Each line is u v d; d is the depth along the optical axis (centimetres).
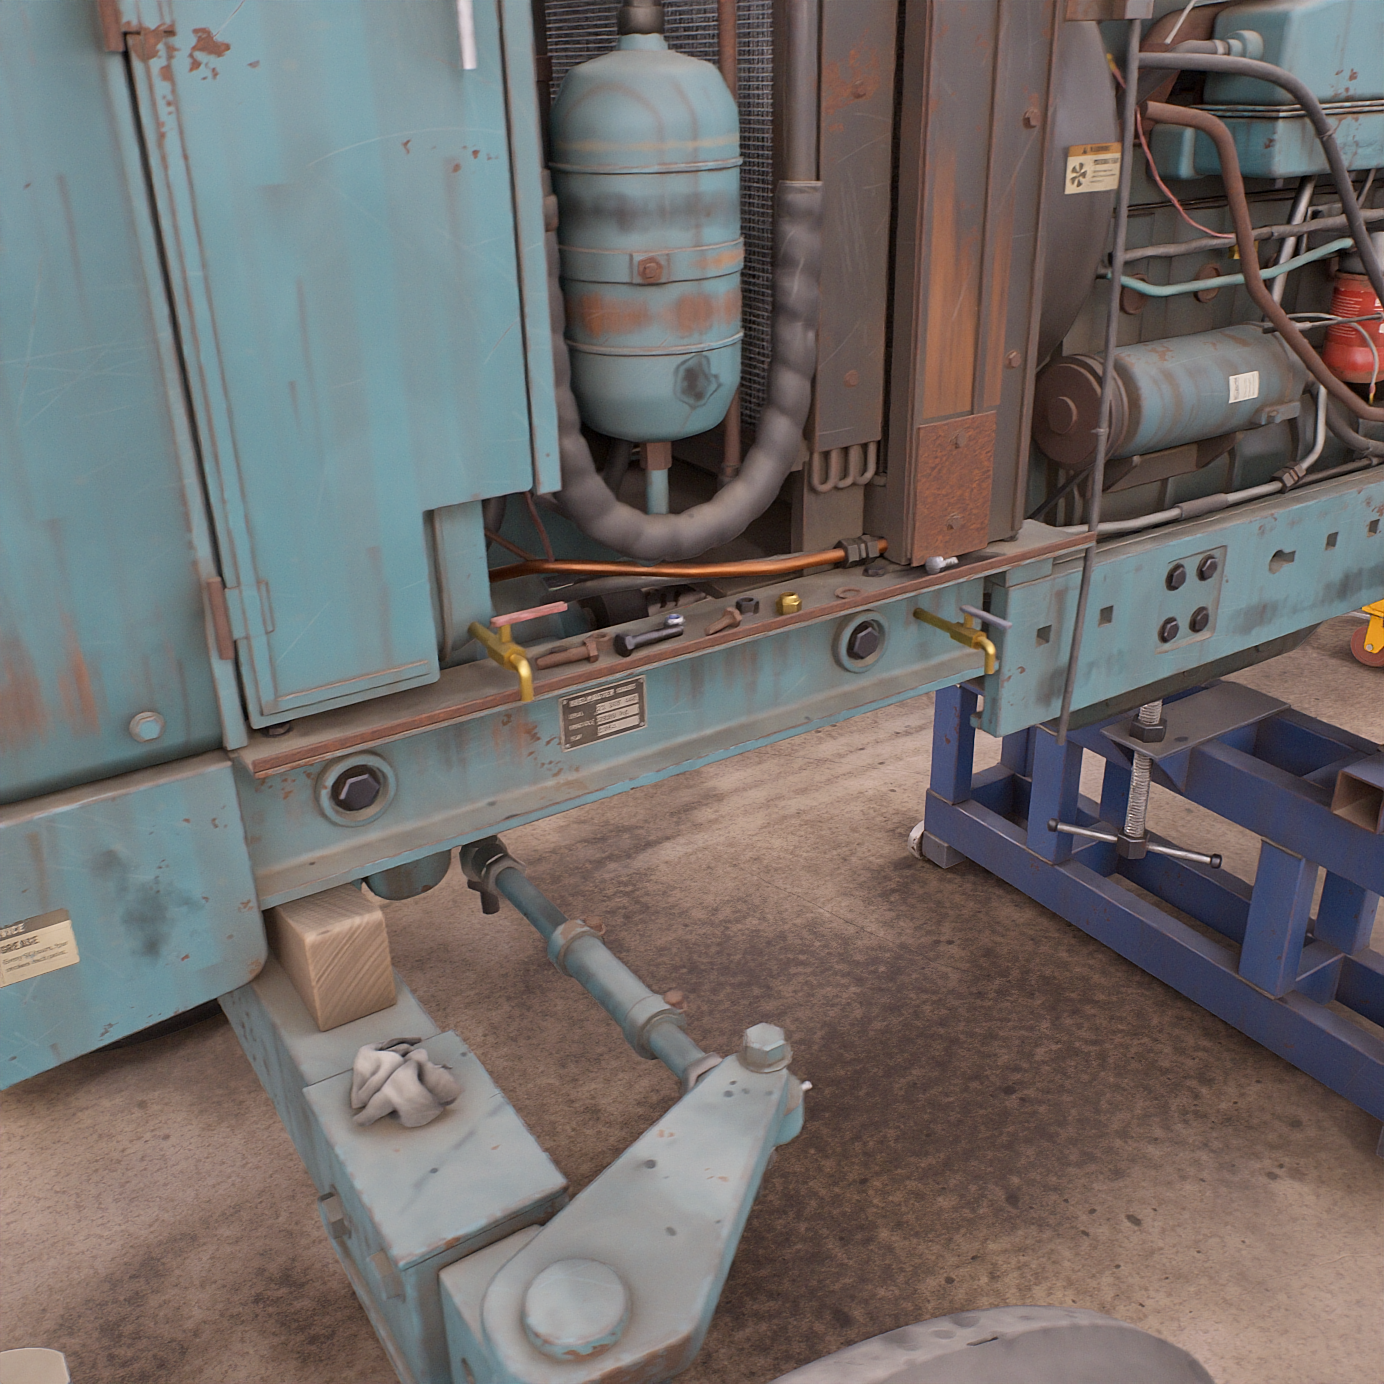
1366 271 155.7
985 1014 243.4
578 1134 218.5
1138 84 139.5
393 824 116.8
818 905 275.6
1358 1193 203.7
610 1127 219.8
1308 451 186.4
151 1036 238.1
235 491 94.6
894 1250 196.0
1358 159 150.6
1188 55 133.7
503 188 97.9
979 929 266.9
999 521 140.3
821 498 132.9
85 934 100.5
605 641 117.9
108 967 102.4
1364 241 152.3
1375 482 176.2
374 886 139.9
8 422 85.7
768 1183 208.1
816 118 112.9
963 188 122.5
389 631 105.3
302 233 91.4
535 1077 231.0
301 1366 180.7
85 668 93.9
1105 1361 79.5
